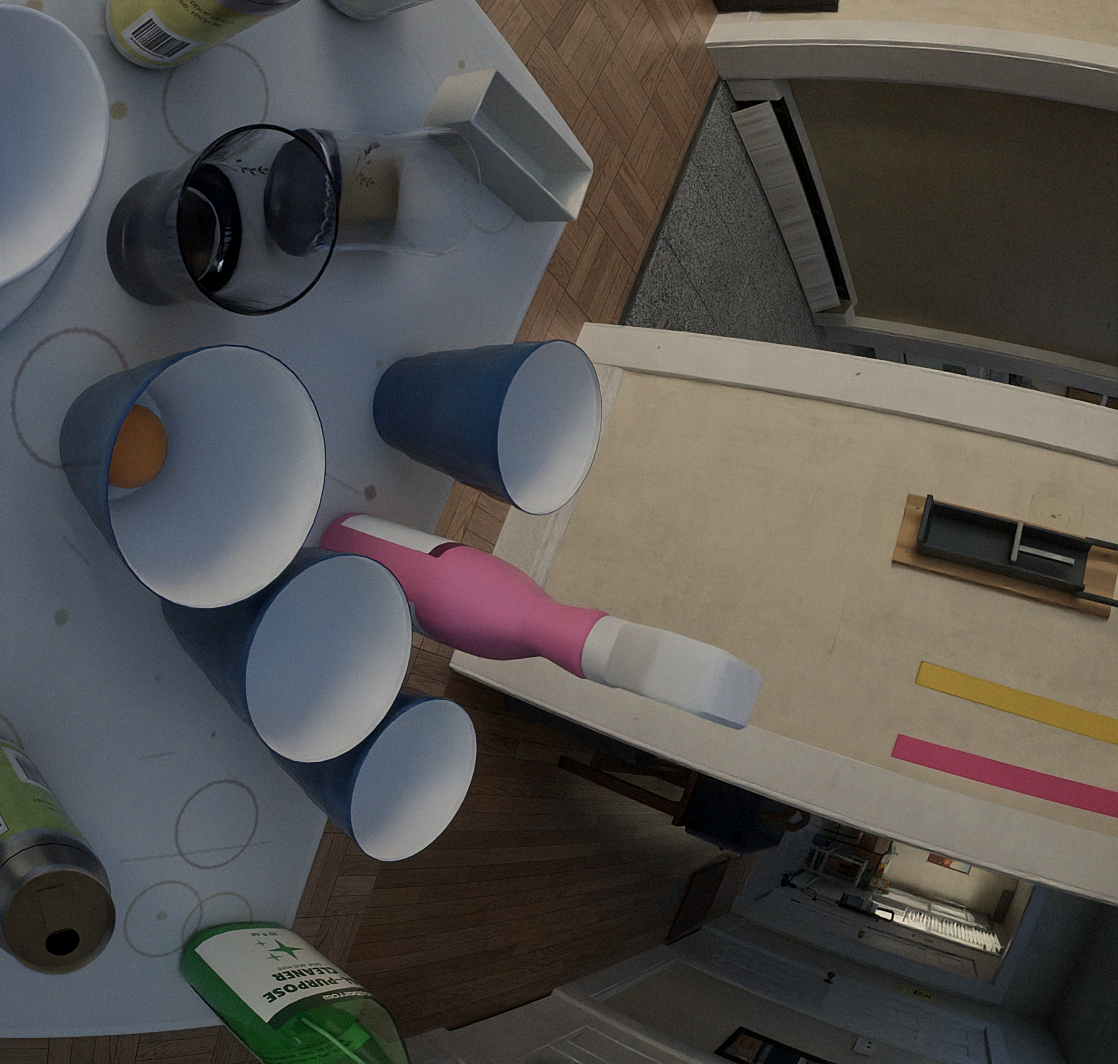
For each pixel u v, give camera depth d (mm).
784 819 1487
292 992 388
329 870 1568
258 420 312
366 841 399
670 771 2730
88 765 343
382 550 427
